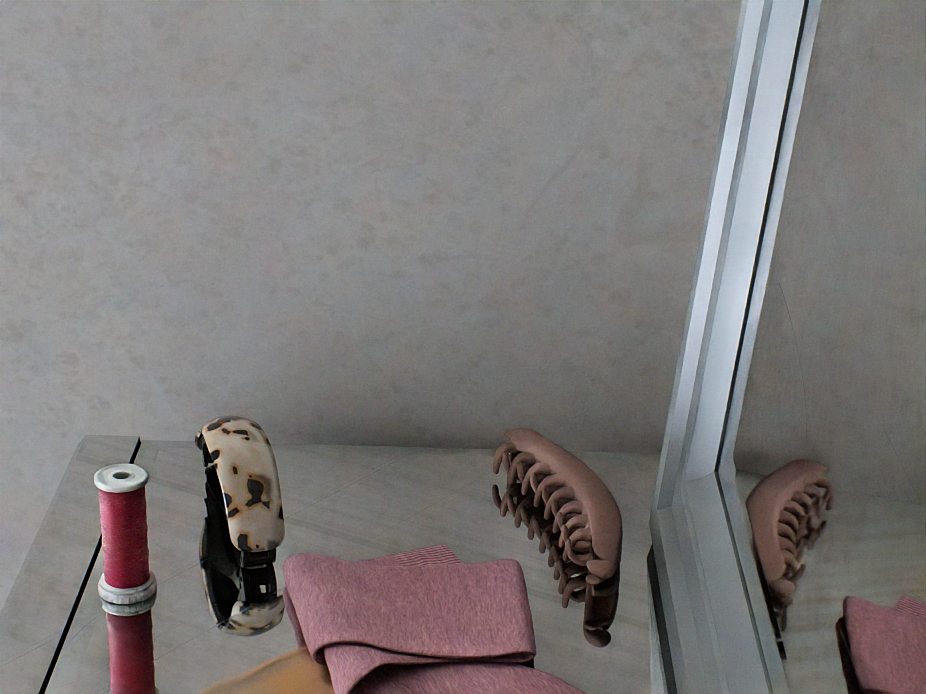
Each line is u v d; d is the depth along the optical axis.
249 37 0.861
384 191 0.889
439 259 0.903
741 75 0.719
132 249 0.903
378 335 0.919
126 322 0.918
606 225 0.895
